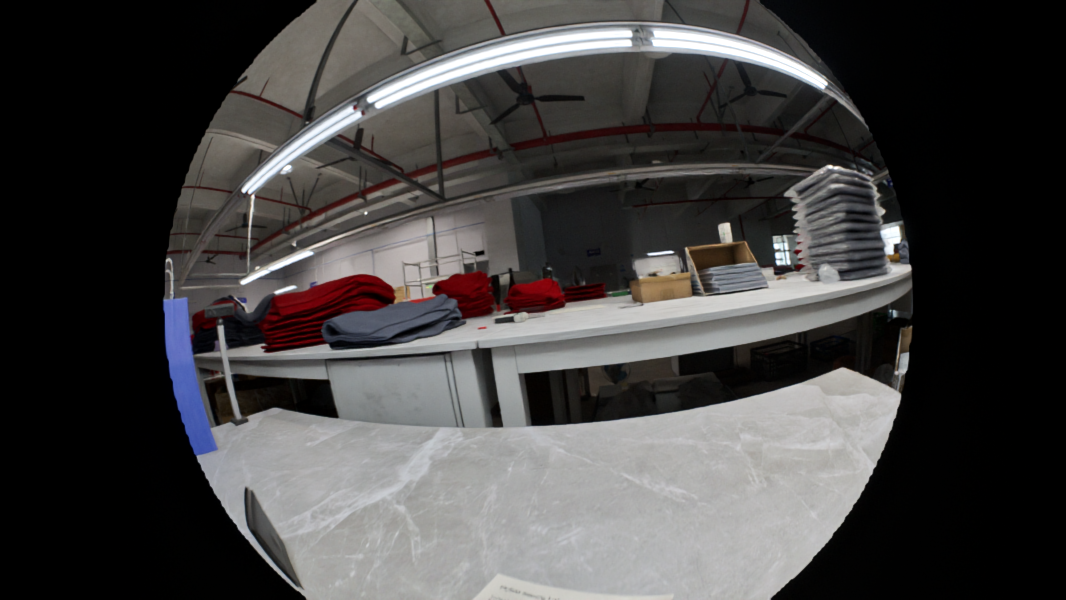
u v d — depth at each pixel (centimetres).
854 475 13.7
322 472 38.1
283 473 34.5
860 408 25.8
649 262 1562.1
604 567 20.0
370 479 38.1
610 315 82.2
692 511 24.9
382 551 22.2
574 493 33.4
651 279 112.7
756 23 217.8
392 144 629.3
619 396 193.0
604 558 21.3
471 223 838.3
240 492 21.9
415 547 23.8
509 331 75.1
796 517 15.9
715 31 76.6
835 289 51.7
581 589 17.6
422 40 218.3
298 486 31.8
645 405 184.0
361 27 243.4
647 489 31.3
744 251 113.6
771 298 60.3
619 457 40.5
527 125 633.6
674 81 489.3
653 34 86.6
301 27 151.9
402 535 25.7
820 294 51.1
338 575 15.8
